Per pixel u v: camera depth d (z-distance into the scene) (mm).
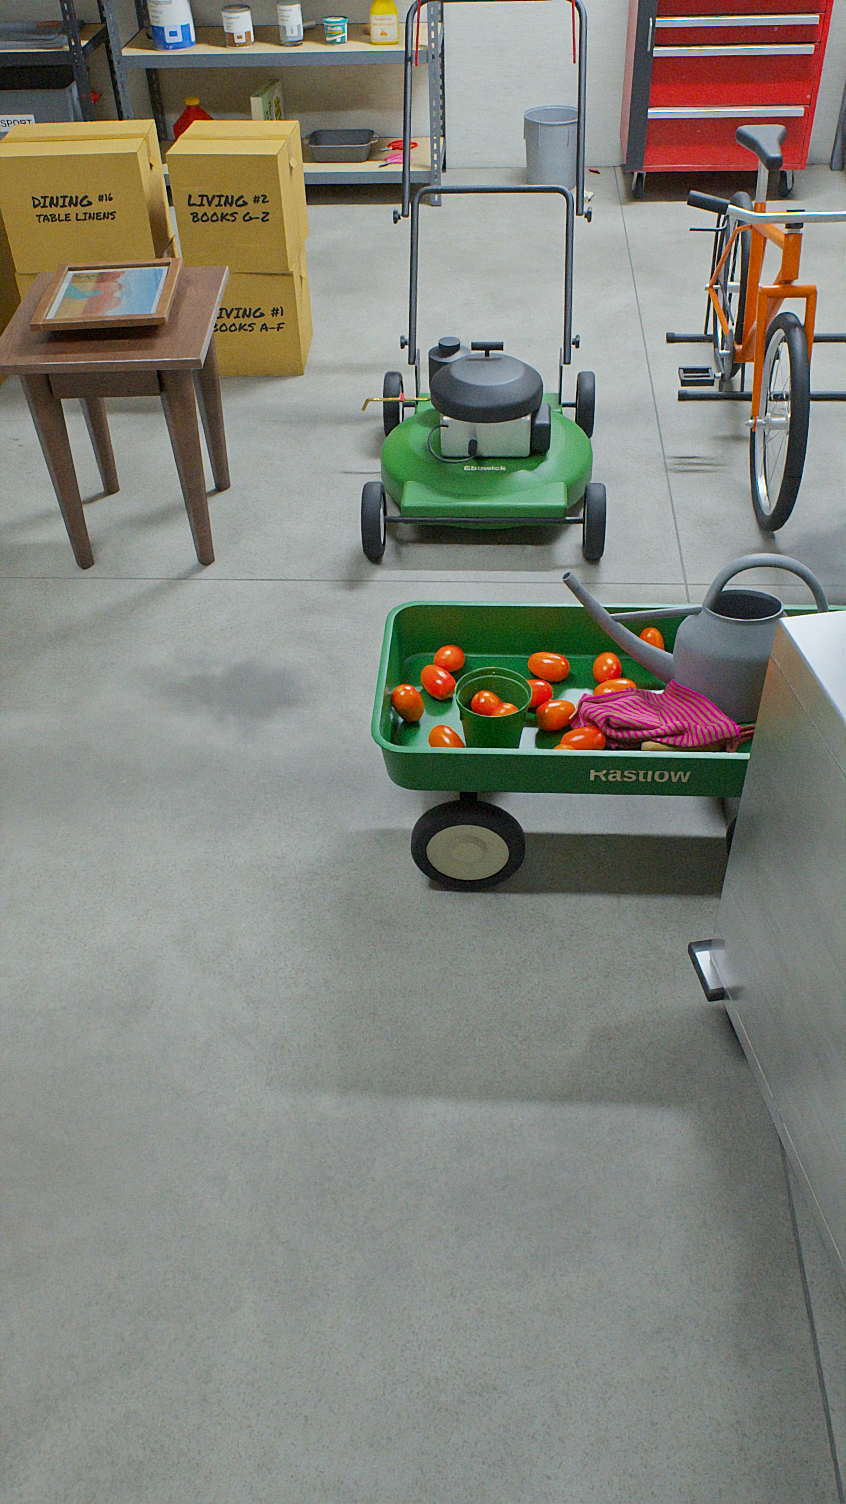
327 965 2071
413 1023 1978
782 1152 1794
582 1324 1617
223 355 3725
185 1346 1611
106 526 3139
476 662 2295
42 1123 1863
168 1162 1809
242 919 2151
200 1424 1539
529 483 2966
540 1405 1544
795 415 2674
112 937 2130
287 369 3749
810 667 1378
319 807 2354
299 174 3592
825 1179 1524
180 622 2818
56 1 4877
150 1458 1512
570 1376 1569
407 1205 1748
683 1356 1583
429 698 2221
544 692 2157
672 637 2264
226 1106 1875
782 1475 1478
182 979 2058
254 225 3452
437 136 4679
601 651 2291
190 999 2027
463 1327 1619
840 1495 1462
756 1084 1877
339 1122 1849
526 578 2909
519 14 4808
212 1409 1552
